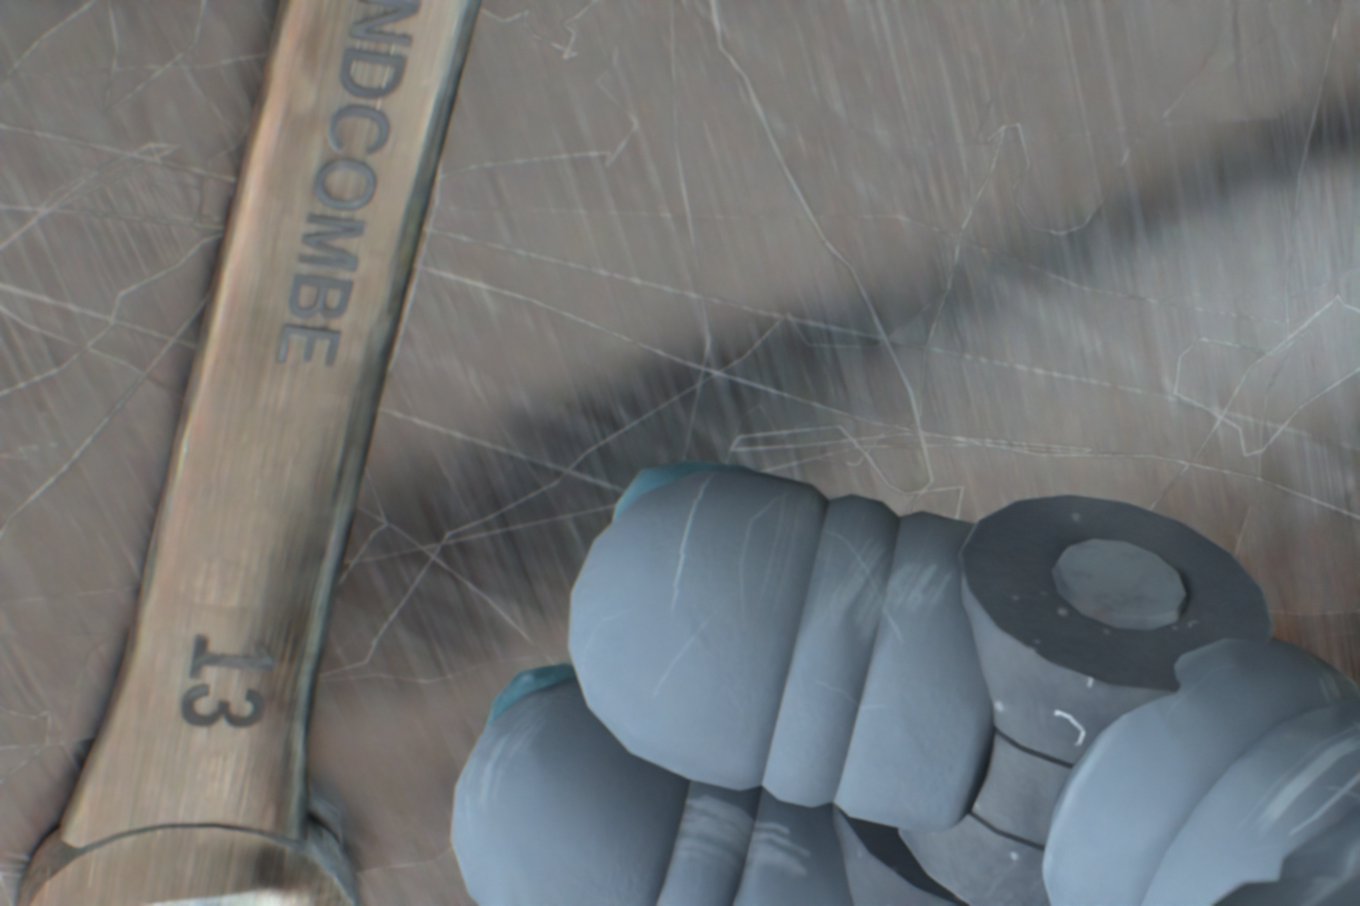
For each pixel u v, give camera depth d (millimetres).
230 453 205
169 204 197
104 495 211
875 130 209
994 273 221
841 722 123
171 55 189
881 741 123
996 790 125
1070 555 126
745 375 221
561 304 212
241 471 206
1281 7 211
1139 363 230
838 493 231
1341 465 244
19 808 229
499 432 218
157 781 224
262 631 217
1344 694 126
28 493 209
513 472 221
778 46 202
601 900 135
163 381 206
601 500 225
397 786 239
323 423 206
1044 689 121
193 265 200
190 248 199
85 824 225
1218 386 234
